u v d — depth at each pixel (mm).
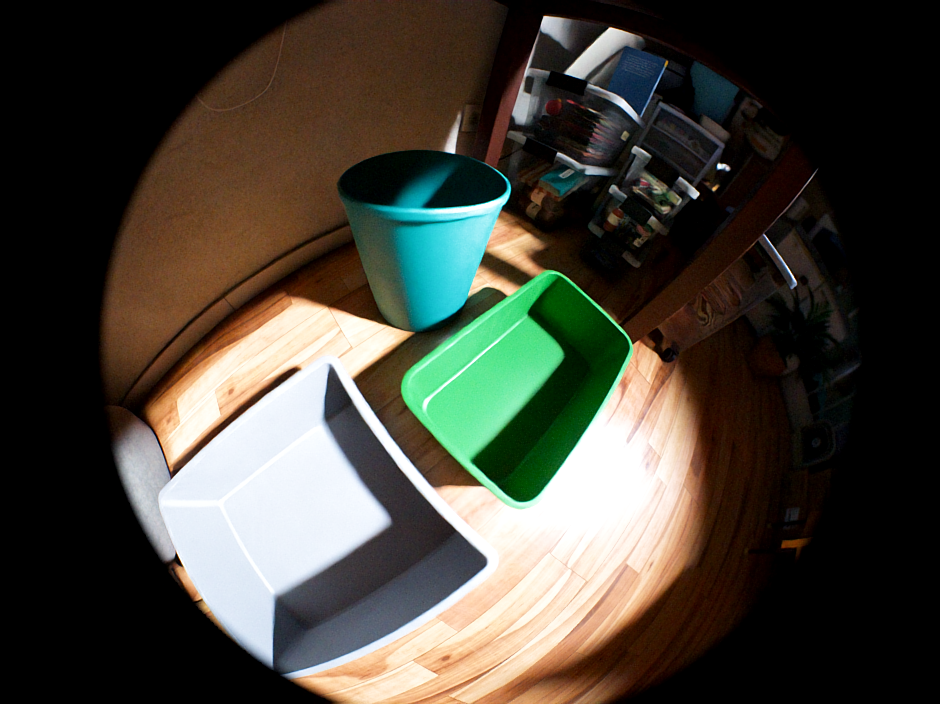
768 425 603
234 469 194
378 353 401
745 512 355
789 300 656
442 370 350
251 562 156
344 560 222
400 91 273
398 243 234
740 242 205
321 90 179
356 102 243
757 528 318
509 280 554
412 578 216
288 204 320
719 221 1142
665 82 262
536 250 643
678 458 419
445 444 246
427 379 328
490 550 181
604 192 752
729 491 391
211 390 269
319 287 437
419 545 265
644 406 469
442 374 364
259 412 191
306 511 244
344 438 318
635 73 244
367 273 319
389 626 122
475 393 403
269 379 324
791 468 503
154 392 193
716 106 286
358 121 282
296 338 374
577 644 183
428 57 225
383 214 194
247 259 321
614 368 377
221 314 324
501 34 199
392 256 254
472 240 269
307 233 408
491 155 490
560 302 461
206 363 286
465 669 144
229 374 298
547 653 173
